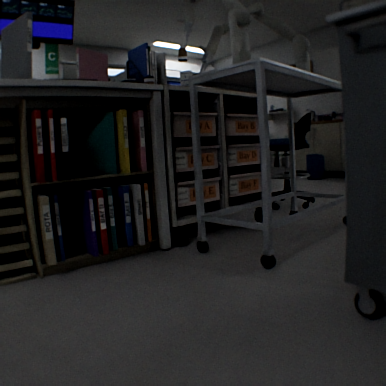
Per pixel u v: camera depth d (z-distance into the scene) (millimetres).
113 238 1640
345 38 853
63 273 1513
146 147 1821
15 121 1526
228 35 5803
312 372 715
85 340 922
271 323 979
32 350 851
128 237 1699
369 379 650
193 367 784
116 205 1749
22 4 3313
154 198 1828
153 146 1787
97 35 5267
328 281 1249
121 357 836
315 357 774
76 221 1629
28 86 1333
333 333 875
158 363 807
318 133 5139
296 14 4790
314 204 2921
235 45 1572
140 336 948
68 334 954
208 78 1577
